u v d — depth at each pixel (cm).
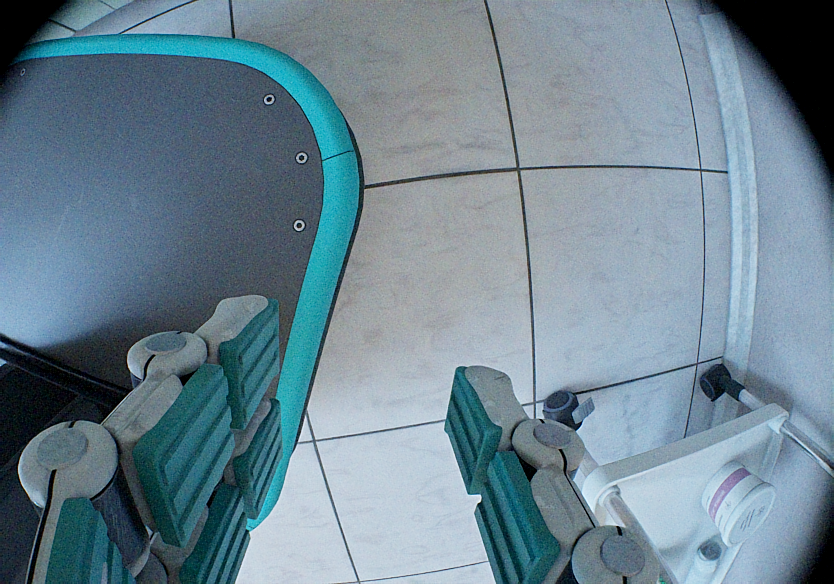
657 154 47.7
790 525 41.6
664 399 62.2
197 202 24.3
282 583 72.7
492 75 44.1
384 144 47.2
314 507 65.6
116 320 26.7
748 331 53.4
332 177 24.5
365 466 63.0
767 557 46.3
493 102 45.5
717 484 43.7
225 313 8.2
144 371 6.0
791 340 43.2
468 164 48.4
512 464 7.0
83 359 27.6
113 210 23.9
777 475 46.8
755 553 50.1
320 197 24.8
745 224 48.6
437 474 64.2
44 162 21.7
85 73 19.7
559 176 49.1
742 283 52.7
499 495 6.8
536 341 57.2
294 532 67.6
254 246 25.7
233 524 7.1
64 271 25.0
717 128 45.6
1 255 23.8
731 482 41.6
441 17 41.0
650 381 60.7
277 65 21.6
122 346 27.4
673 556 51.1
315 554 69.7
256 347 7.9
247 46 21.0
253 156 23.6
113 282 25.7
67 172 22.3
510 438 8.1
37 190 22.4
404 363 57.4
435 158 48.0
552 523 5.7
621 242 52.5
